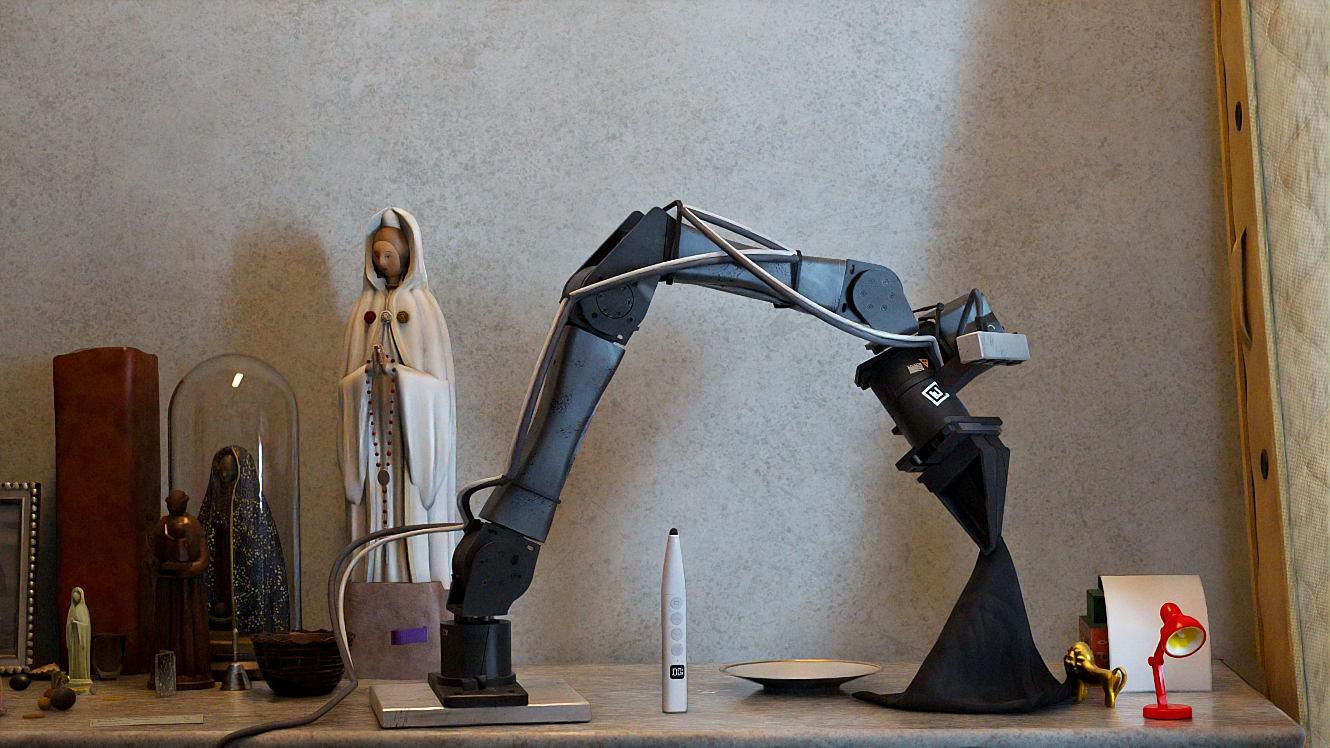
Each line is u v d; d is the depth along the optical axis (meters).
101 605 2.842
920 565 2.902
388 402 2.806
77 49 2.959
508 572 2.481
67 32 2.959
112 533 2.839
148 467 2.878
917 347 2.607
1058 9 2.888
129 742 2.404
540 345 2.928
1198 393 2.882
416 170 2.935
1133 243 2.885
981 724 2.388
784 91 2.908
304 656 2.627
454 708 2.417
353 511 2.816
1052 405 2.892
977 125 2.895
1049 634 2.894
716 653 2.917
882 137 2.902
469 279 2.932
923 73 2.898
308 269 2.944
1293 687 2.483
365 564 2.809
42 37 2.961
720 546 2.916
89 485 2.843
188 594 2.715
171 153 2.953
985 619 2.516
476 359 2.932
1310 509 2.523
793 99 2.908
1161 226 2.883
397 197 2.937
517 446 2.481
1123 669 2.477
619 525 2.923
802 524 2.910
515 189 2.928
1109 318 2.887
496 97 2.929
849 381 2.906
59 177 2.961
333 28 2.940
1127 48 2.884
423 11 2.933
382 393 2.806
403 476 2.807
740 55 2.911
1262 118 2.623
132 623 2.840
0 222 2.966
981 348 2.519
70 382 2.845
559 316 2.497
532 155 2.927
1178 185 2.881
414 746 2.387
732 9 2.911
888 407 2.599
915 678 2.491
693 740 2.370
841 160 2.905
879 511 2.905
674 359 2.918
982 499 2.554
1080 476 2.890
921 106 2.899
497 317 2.930
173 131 2.952
